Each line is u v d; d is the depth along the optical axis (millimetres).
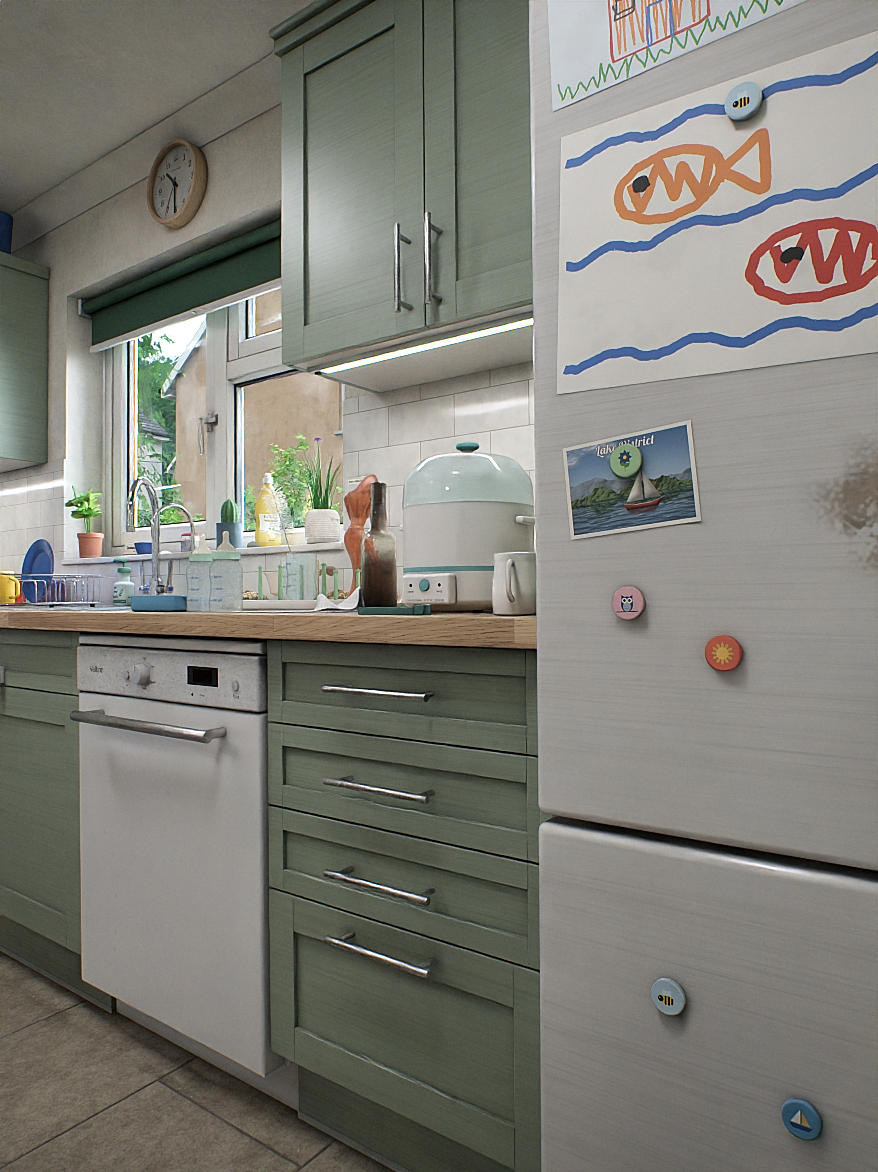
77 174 2695
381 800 1210
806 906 735
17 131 2442
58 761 1779
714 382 790
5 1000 1803
